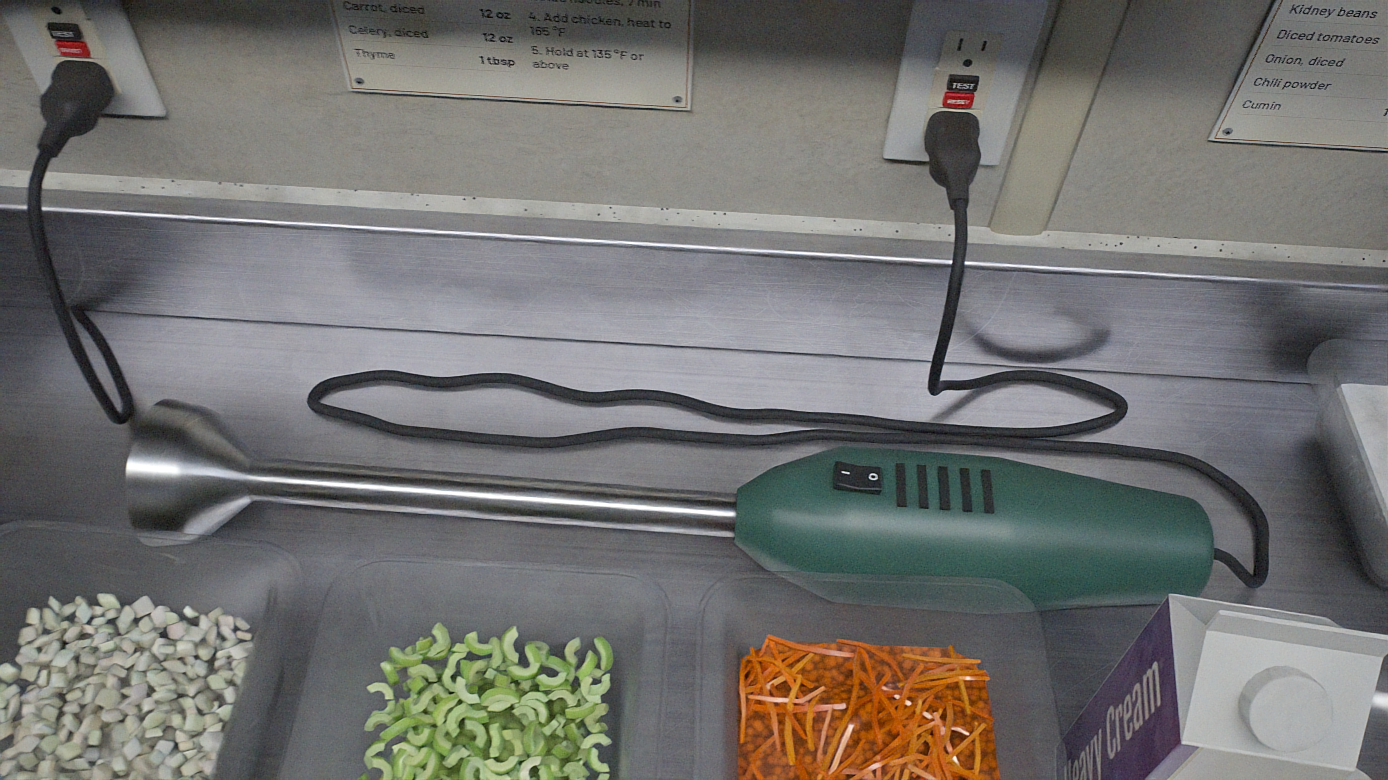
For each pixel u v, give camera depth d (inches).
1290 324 31.11
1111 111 27.25
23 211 30.26
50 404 31.39
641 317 32.24
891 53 26.31
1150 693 20.96
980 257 30.10
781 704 24.02
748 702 24.50
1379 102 26.51
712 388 32.34
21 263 31.82
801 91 27.26
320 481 27.68
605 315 32.26
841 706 23.99
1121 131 27.69
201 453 27.12
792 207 30.14
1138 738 21.23
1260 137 27.45
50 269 26.34
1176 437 31.82
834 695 24.32
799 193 29.75
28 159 30.21
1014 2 24.91
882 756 23.22
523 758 23.47
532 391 32.10
